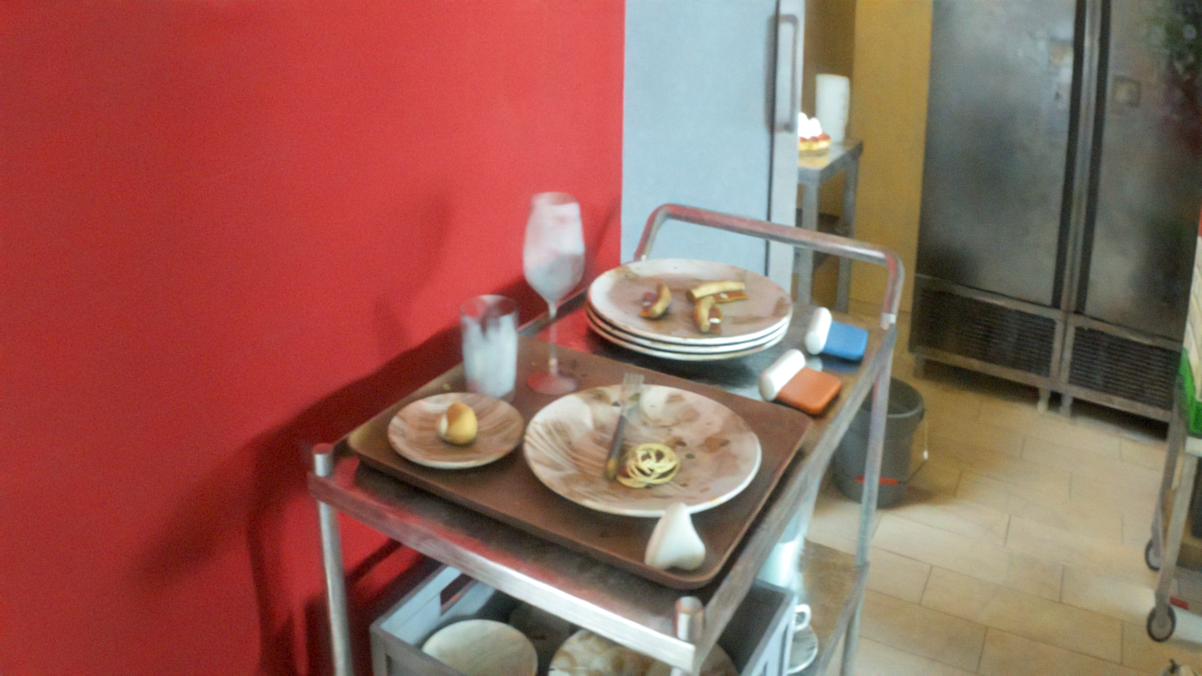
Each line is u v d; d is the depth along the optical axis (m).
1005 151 3.306
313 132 1.069
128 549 0.897
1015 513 2.829
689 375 1.262
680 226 2.199
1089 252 3.232
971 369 3.586
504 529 0.931
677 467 1.011
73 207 0.791
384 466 0.998
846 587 1.476
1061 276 3.315
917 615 2.398
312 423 1.136
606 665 1.205
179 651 0.974
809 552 1.567
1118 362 3.213
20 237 0.740
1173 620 2.147
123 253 0.853
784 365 1.214
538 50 1.464
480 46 1.332
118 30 0.805
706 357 1.258
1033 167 3.257
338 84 1.094
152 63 0.849
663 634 0.794
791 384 1.200
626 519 0.946
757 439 1.098
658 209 1.673
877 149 4.368
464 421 1.045
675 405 1.131
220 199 0.959
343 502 0.988
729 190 2.181
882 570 2.589
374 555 1.277
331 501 0.999
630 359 1.305
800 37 2.085
